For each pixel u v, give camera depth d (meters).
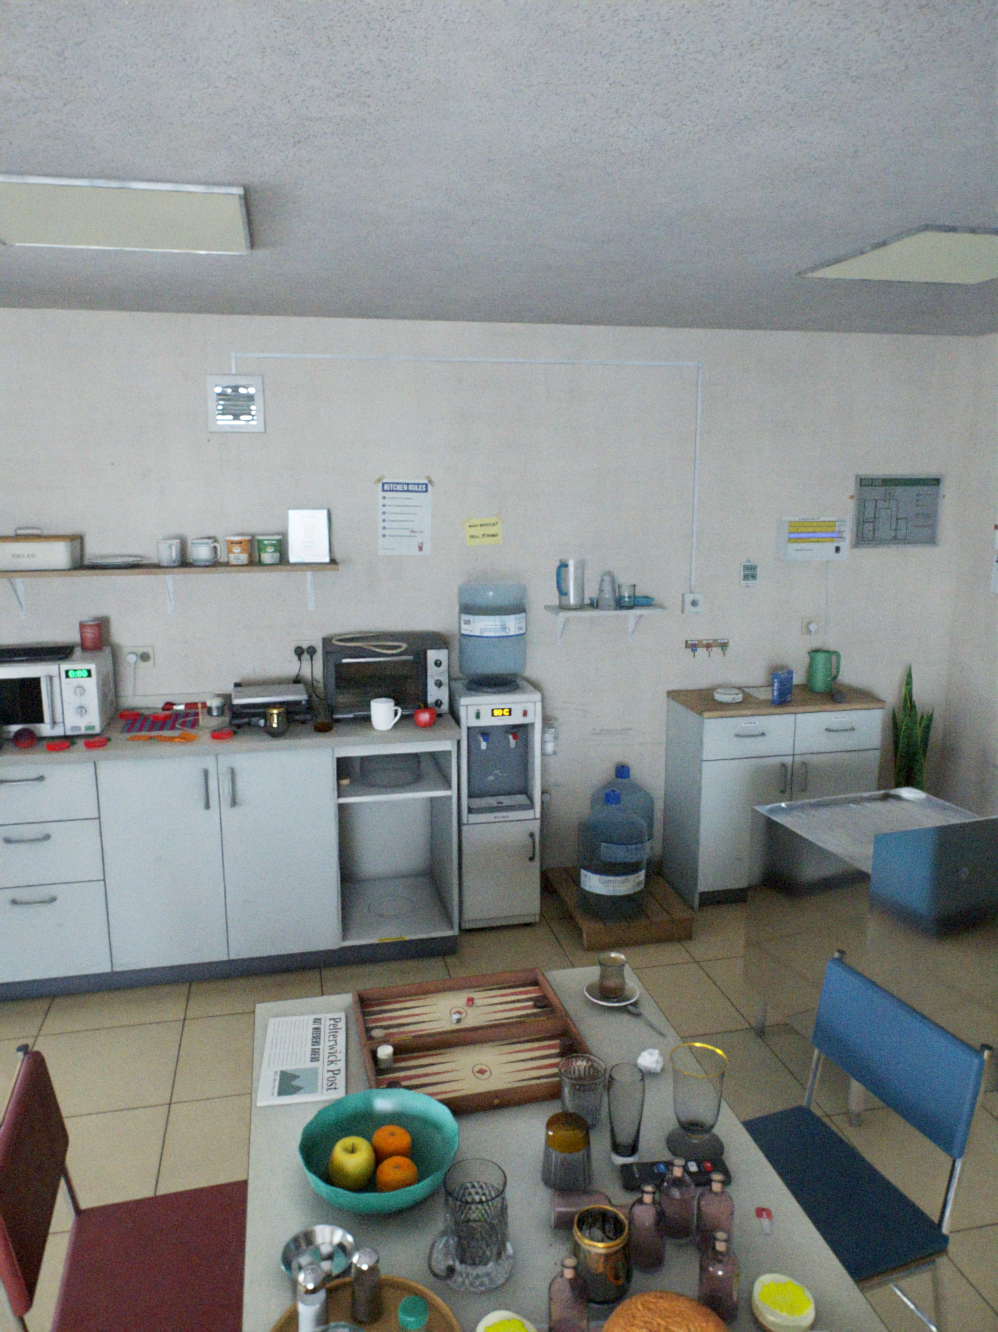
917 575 4.466
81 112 1.586
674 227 2.350
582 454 4.034
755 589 4.310
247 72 1.428
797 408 4.194
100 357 3.589
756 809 3.069
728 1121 1.645
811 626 4.363
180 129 1.666
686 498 4.164
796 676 4.432
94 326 3.566
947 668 4.590
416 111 1.585
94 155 1.803
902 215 2.243
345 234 2.413
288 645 3.928
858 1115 2.757
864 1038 1.935
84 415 3.614
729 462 4.175
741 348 4.092
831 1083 2.959
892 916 2.623
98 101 1.539
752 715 3.986
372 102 1.546
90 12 1.240
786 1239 1.393
